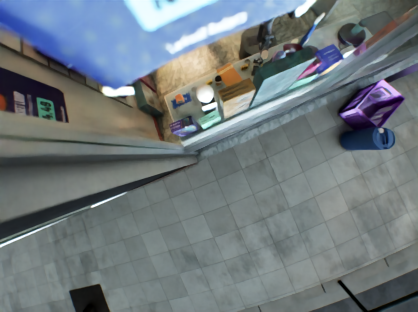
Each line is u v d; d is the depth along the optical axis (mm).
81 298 1663
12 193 171
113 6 98
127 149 426
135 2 103
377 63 946
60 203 226
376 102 1359
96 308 1614
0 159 154
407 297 900
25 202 181
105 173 356
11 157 162
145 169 556
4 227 197
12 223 194
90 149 292
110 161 391
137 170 502
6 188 167
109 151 347
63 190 239
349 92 1431
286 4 162
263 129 1540
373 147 1055
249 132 1559
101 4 93
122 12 105
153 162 644
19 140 173
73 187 260
